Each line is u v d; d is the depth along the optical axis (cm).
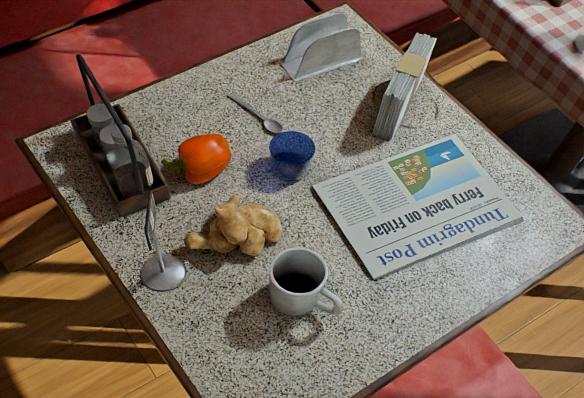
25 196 147.4
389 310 106.1
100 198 113.5
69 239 178.1
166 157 118.7
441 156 121.4
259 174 118.0
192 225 111.9
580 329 185.3
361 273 109.1
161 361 173.5
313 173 118.8
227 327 103.0
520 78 233.1
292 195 116.2
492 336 182.6
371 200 115.5
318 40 123.1
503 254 112.6
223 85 128.2
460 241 112.4
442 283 109.1
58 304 179.9
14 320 176.9
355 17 140.0
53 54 166.6
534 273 111.1
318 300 103.5
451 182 118.5
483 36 152.7
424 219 114.2
